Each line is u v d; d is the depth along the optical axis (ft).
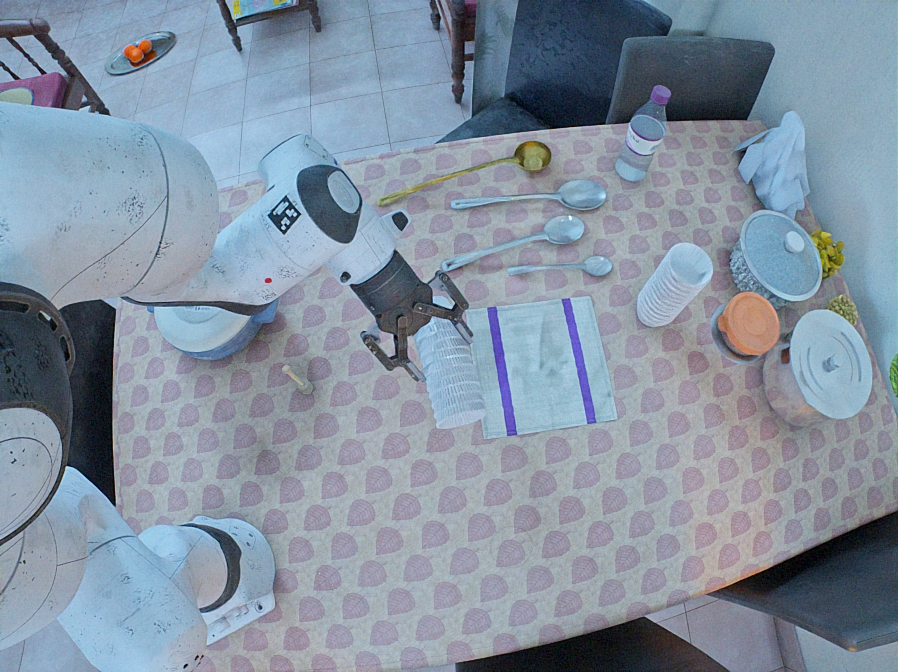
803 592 2.084
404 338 2.167
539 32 3.784
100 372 2.686
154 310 2.516
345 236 1.623
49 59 7.414
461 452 2.522
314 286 2.841
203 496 2.425
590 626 2.207
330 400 2.614
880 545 2.199
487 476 2.479
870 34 2.377
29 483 0.508
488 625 2.221
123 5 7.947
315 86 6.698
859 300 2.947
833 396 2.176
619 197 3.053
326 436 2.548
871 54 2.396
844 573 2.090
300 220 1.522
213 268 1.510
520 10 3.737
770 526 2.344
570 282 2.845
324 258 1.654
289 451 2.518
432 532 2.384
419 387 2.638
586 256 2.903
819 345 2.264
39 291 0.619
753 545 2.313
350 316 2.775
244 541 2.175
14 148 0.541
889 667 2.946
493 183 3.081
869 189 2.650
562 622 2.220
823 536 2.302
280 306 2.799
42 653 4.077
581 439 2.540
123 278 0.805
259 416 2.580
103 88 7.013
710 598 4.364
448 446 2.533
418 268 2.876
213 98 6.710
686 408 2.587
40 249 0.597
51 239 0.608
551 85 4.120
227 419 2.572
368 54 6.930
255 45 7.139
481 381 2.645
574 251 2.914
